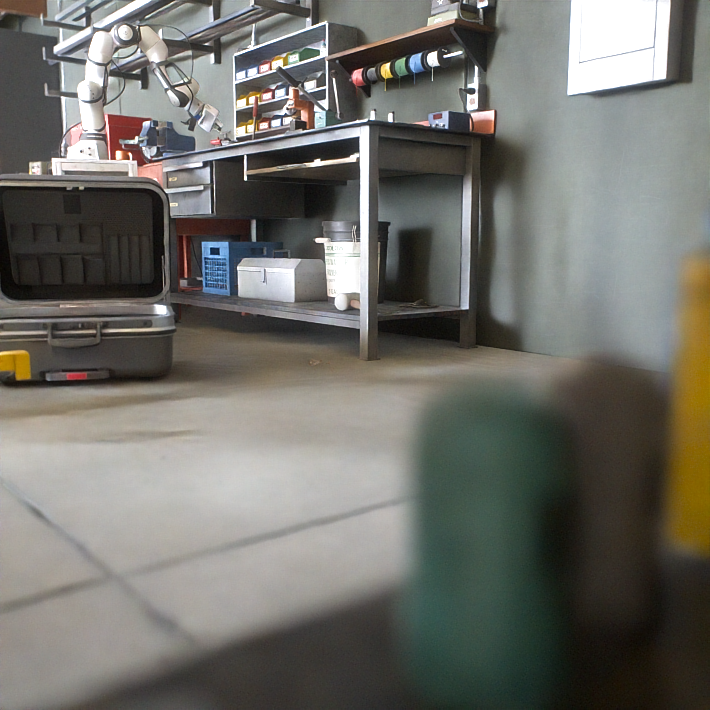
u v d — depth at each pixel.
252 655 0.476
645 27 2.632
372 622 0.505
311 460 1.686
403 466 1.642
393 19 3.722
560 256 3.106
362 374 2.753
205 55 5.130
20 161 7.113
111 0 5.810
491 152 3.331
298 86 3.195
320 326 4.253
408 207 3.762
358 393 2.415
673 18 2.581
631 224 2.852
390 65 3.523
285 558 1.169
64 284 2.963
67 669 0.868
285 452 1.748
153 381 2.613
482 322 3.460
